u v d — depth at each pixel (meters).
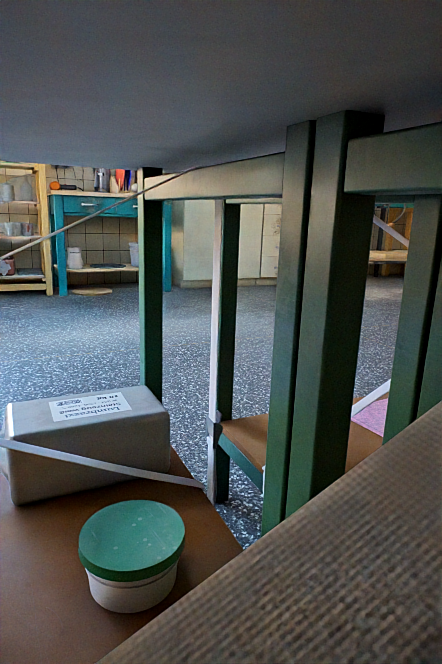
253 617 0.053
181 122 0.409
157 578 0.537
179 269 4.138
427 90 0.281
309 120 0.380
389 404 0.551
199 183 0.608
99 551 0.539
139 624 0.527
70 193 3.406
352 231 0.367
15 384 1.787
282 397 0.452
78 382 1.829
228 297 0.981
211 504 0.748
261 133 0.451
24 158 0.769
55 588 0.573
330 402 0.402
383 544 0.055
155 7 0.179
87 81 0.287
